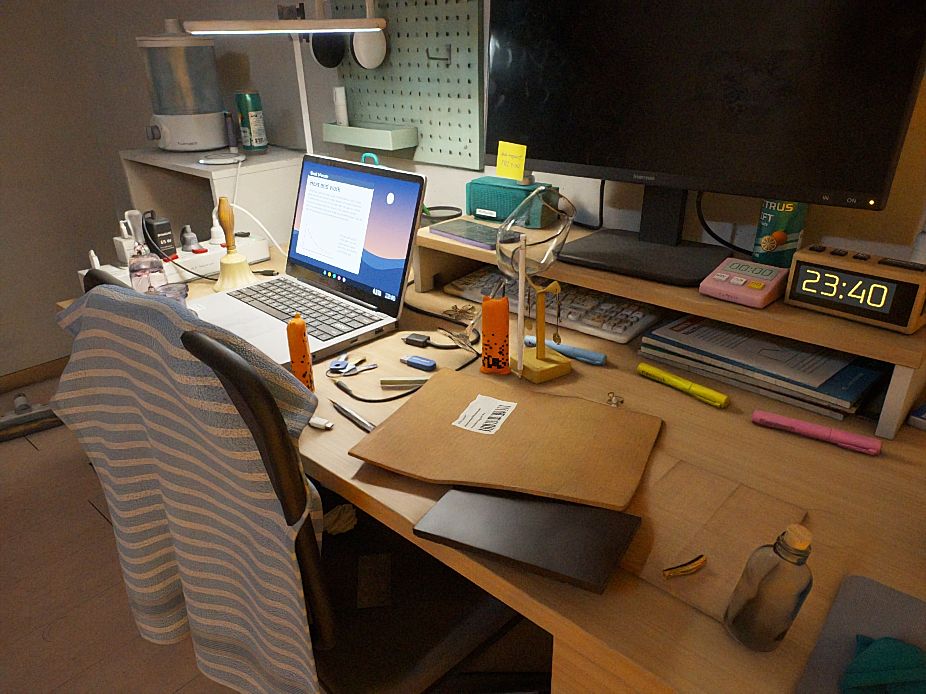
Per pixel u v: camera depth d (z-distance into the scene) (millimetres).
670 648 477
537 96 942
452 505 604
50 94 2257
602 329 952
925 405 745
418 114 1289
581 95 899
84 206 2422
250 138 1476
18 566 1606
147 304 640
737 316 764
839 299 723
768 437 715
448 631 826
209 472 653
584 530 546
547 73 923
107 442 749
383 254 1009
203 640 773
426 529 577
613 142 887
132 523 782
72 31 2229
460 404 777
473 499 607
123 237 1158
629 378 841
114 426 733
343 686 771
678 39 801
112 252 2535
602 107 884
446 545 567
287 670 697
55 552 1644
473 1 1120
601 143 899
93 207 2445
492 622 857
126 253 1150
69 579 1561
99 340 688
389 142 1261
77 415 761
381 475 669
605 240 981
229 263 1145
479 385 817
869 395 790
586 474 644
